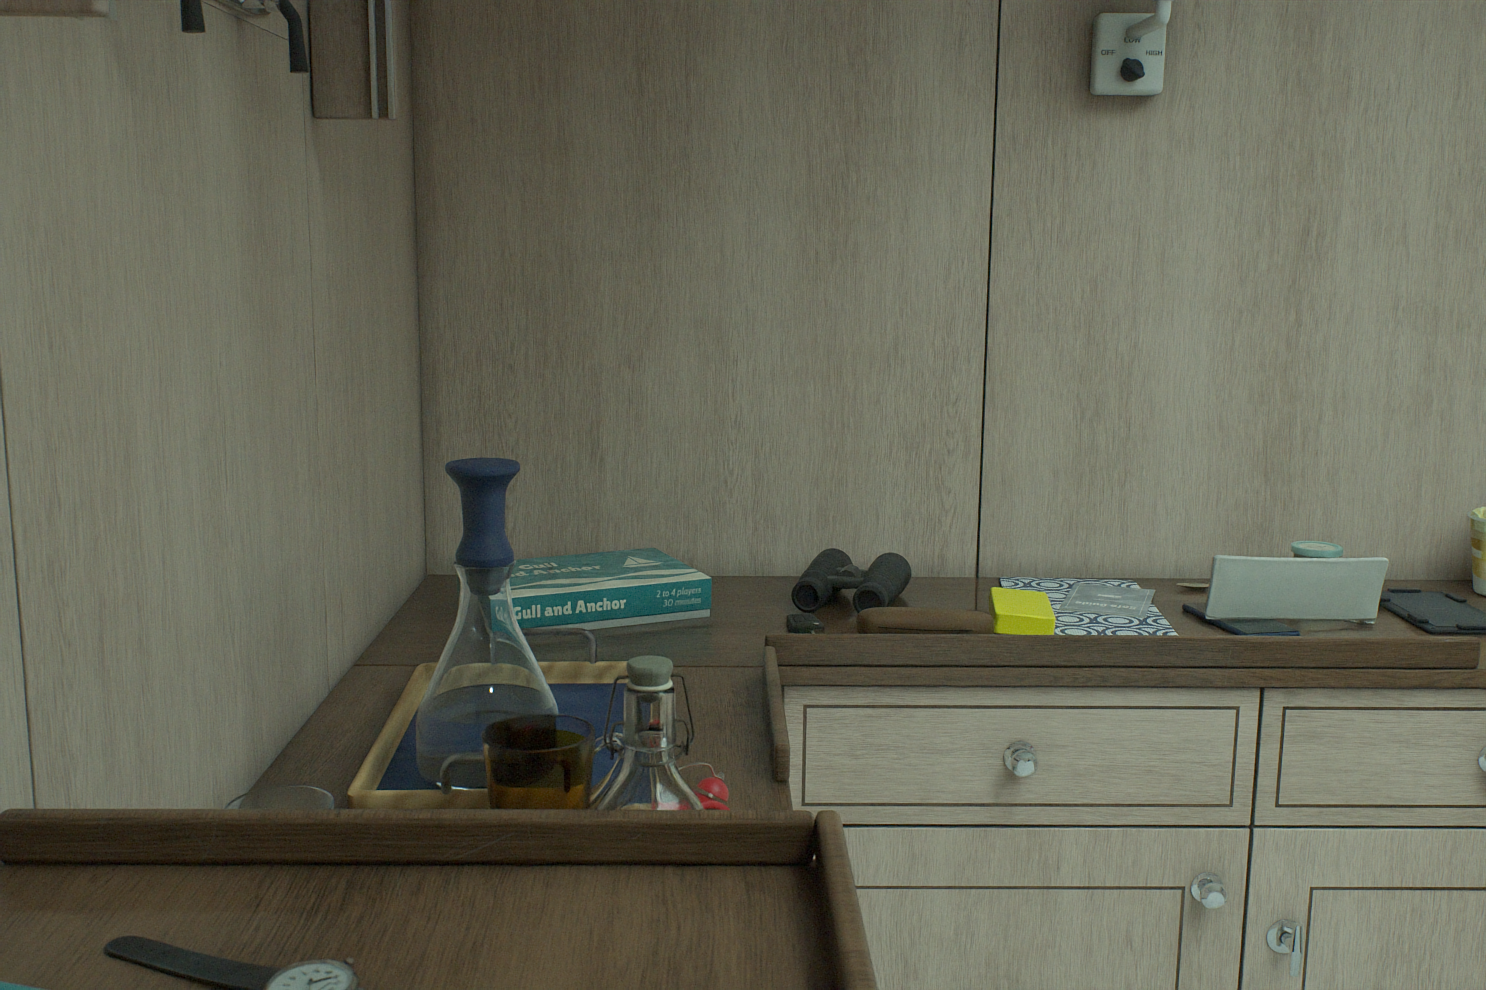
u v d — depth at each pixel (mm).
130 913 709
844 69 1906
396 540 1825
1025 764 1604
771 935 693
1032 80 1913
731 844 764
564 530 2010
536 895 732
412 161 1909
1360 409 1998
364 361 1651
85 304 916
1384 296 1971
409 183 1891
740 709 1456
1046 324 1970
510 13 1887
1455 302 1974
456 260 1942
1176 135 1928
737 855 765
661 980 650
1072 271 1958
